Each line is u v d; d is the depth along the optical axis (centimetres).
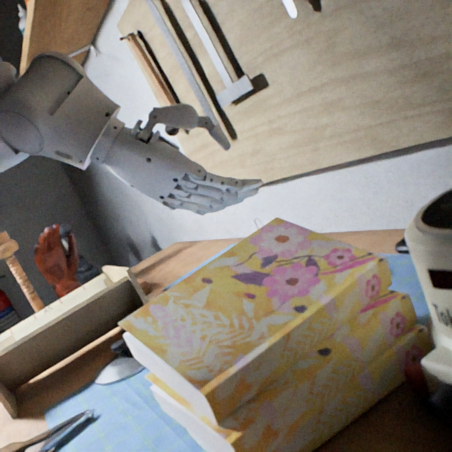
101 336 90.0
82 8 101.9
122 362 72.7
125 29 104.5
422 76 48.7
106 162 52.0
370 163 67.3
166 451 46.1
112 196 205.9
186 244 146.5
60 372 90.0
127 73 123.9
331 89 62.4
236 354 34.6
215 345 36.0
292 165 80.5
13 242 103.2
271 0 62.0
